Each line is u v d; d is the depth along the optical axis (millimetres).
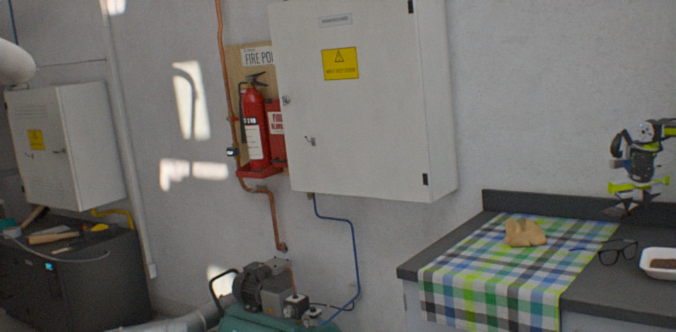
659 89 1807
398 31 2066
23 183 3958
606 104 1913
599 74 1906
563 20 1938
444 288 1689
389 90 2141
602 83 1906
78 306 3373
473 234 1995
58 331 3453
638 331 1407
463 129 2242
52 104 3476
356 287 2720
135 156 3642
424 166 2120
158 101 3378
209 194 3278
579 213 2022
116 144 3724
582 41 1916
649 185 1686
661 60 1785
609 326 1449
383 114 2180
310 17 2291
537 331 1525
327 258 2829
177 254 3593
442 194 2207
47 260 3327
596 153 1965
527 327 1544
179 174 3407
